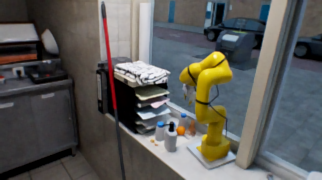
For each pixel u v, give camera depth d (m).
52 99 1.948
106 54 1.494
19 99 1.747
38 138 1.974
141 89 1.346
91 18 1.466
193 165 1.093
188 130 1.344
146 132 1.354
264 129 1.069
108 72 1.453
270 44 0.863
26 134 1.871
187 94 1.290
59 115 2.040
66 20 1.841
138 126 1.361
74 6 1.647
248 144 1.034
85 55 1.676
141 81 1.194
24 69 1.943
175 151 1.191
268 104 0.998
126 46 1.581
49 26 2.264
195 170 1.059
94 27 1.459
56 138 2.093
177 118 1.543
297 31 0.889
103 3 1.340
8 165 1.849
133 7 1.487
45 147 2.046
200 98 0.993
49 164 2.166
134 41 1.582
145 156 1.292
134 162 1.417
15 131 1.802
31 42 1.990
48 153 2.058
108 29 1.444
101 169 1.936
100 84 1.469
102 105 1.517
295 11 0.864
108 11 1.404
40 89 1.826
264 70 0.904
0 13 2.763
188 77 1.154
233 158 1.140
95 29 1.453
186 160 1.126
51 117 1.994
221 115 1.046
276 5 0.816
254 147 1.063
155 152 1.174
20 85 1.756
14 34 1.972
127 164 1.505
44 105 1.917
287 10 0.807
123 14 1.482
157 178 1.240
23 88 1.717
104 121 1.656
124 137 1.452
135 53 1.622
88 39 1.572
